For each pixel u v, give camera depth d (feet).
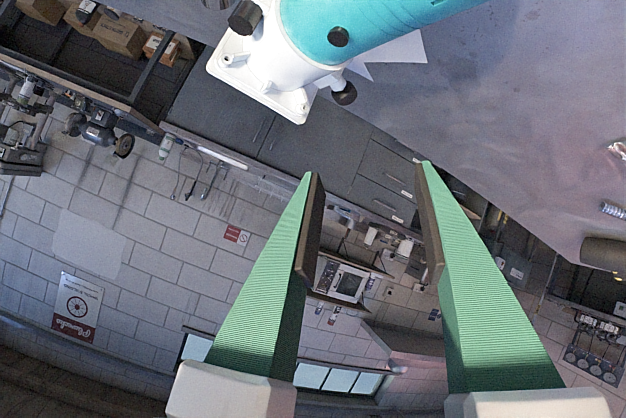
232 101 4.496
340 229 7.319
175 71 5.823
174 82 5.855
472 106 0.748
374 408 8.223
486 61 0.543
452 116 0.864
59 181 5.162
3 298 4.778
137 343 5.925
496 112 0.711
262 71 0.580
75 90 3.510
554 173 0.842
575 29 0.347
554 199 1.037
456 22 0.479
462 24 0.476
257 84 0.619
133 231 5.813
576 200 0.931
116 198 5.642
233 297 6.623
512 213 1.527
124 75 5.452
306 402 7.430
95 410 4.832
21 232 4.904
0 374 4.086
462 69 0.615
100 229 5.544
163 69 5.729
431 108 0.882
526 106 0.612
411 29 0.357
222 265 6.504
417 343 7.274
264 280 0.171
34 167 4.606
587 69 0.404
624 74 0.362
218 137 4.479
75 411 4.590
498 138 0.840
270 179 5.914
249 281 0.173
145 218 5.887
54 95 4.520
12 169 3.993
